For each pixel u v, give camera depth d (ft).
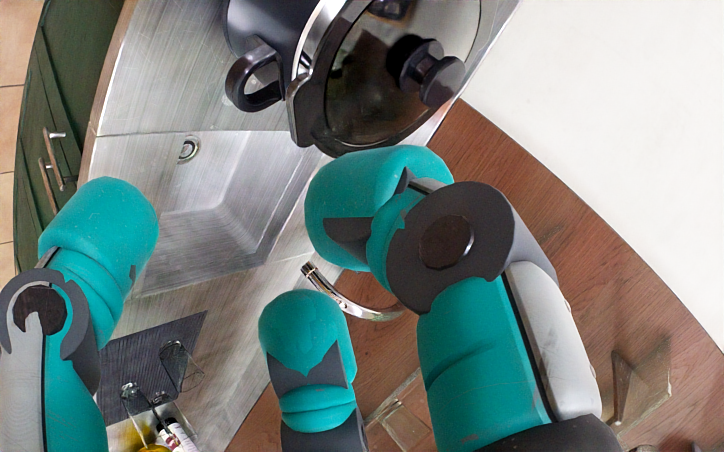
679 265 2.117
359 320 3.458
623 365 2.251
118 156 1.633
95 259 0.266
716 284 1.968
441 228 0.229
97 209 0.284
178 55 1.517
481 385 0.169
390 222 0.259
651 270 2.167
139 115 1.579
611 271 2.319
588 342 2.443
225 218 3.333
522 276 0.192
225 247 3.116
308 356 0.399
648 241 2.227
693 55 1.854
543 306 0.181
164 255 2.735
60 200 2.278
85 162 1.581
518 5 2.390
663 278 2.188
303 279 3.735
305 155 2.821
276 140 2.955
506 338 0.176
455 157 2.811
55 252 0.254
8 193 3.850
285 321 0.398
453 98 2.746
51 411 0.176
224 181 3.270
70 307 0.229
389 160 0.281
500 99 2.651
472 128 2.713
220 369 3.976
